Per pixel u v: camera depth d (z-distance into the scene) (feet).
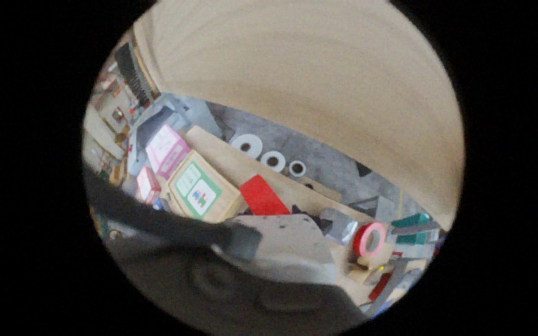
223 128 4.826
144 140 1.509
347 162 3.755
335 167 3.677
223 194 0.801
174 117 2.031
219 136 3.980
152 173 1.034
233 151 1.223
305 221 0.324
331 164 3.746
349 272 0.463
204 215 0.700
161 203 0.747
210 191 0.809
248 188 0.624
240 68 0.191
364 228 0.652
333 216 0.592
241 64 0.180
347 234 0.475
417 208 1.852
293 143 4.258
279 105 0.234
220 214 0.716
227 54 0.166
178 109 1.175
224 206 0.751
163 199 0.841
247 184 0.662
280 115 0.258
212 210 0.728
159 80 0.514
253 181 0.664
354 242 0.634
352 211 0.826
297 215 0.400
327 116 0.189
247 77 0.206
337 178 3.458
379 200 1.642
